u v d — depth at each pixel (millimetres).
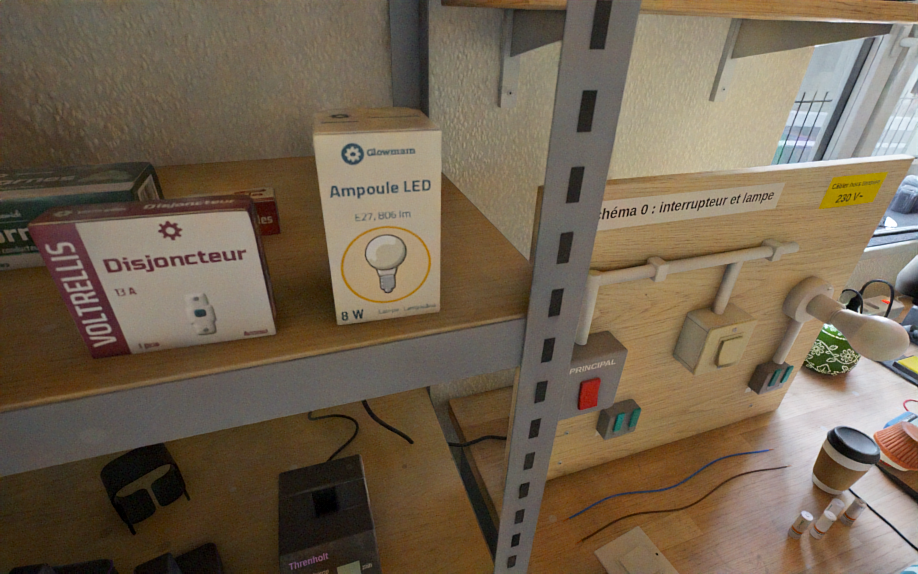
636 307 585
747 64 733
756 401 826
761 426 834
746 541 648
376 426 728
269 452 679
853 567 620
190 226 214
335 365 251
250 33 501
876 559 630
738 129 795
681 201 518
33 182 314
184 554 506
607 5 198
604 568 611
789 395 906
